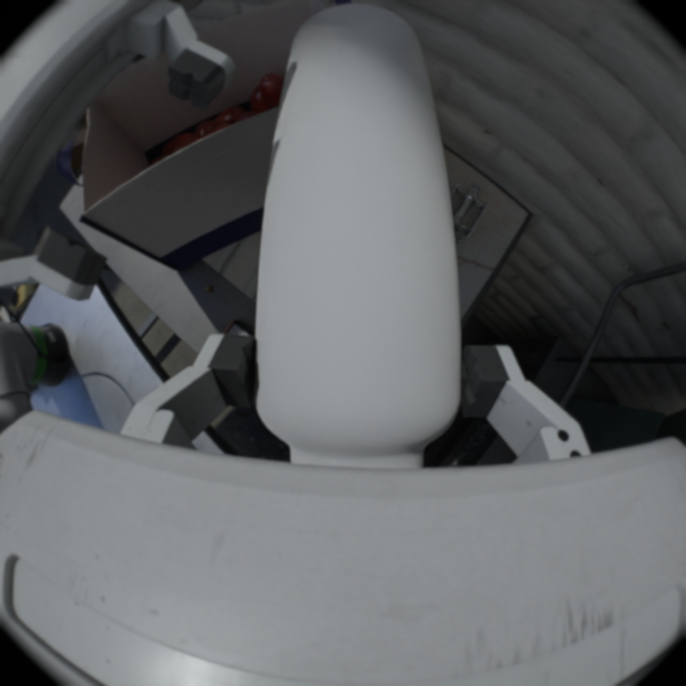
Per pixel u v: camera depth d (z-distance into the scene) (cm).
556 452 6.0
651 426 37.8
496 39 25.6
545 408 7.1
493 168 51.8
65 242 5.8
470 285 49.9
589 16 13.1
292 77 9.7
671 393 54.9
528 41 22.7
